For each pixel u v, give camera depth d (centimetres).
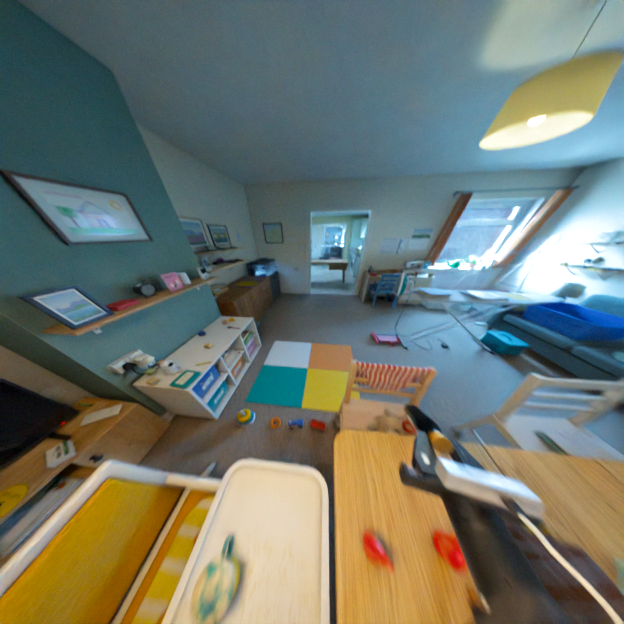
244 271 282.4
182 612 32.7
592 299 174.2
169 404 110.8
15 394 67.2
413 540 40.4
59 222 66.1
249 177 229.0
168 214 110.8
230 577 32.1
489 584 15.8
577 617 29.9
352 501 46.5
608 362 128.3
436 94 94.7
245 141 139.9
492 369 164.6
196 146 146.7
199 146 146.7
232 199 232.9
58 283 67.4
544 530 41.2
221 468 97.7
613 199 184.5
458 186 231.7
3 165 54.4
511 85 89.5
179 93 91.5
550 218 236.2
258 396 140.3
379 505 45.7
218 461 100.8
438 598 34.0
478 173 221.2
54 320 67.1
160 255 107.6
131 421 91.7
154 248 103.5
